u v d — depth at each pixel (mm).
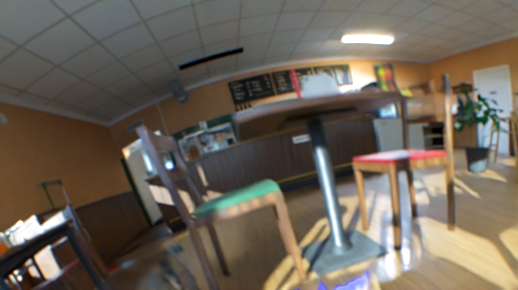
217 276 1401
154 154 670
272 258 1409
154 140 713
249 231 2043
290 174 3219
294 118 758
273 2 1663
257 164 3022
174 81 2969
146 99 3330
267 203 868
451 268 897
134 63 1965
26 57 765
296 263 1033
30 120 1401
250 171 3047
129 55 1731
